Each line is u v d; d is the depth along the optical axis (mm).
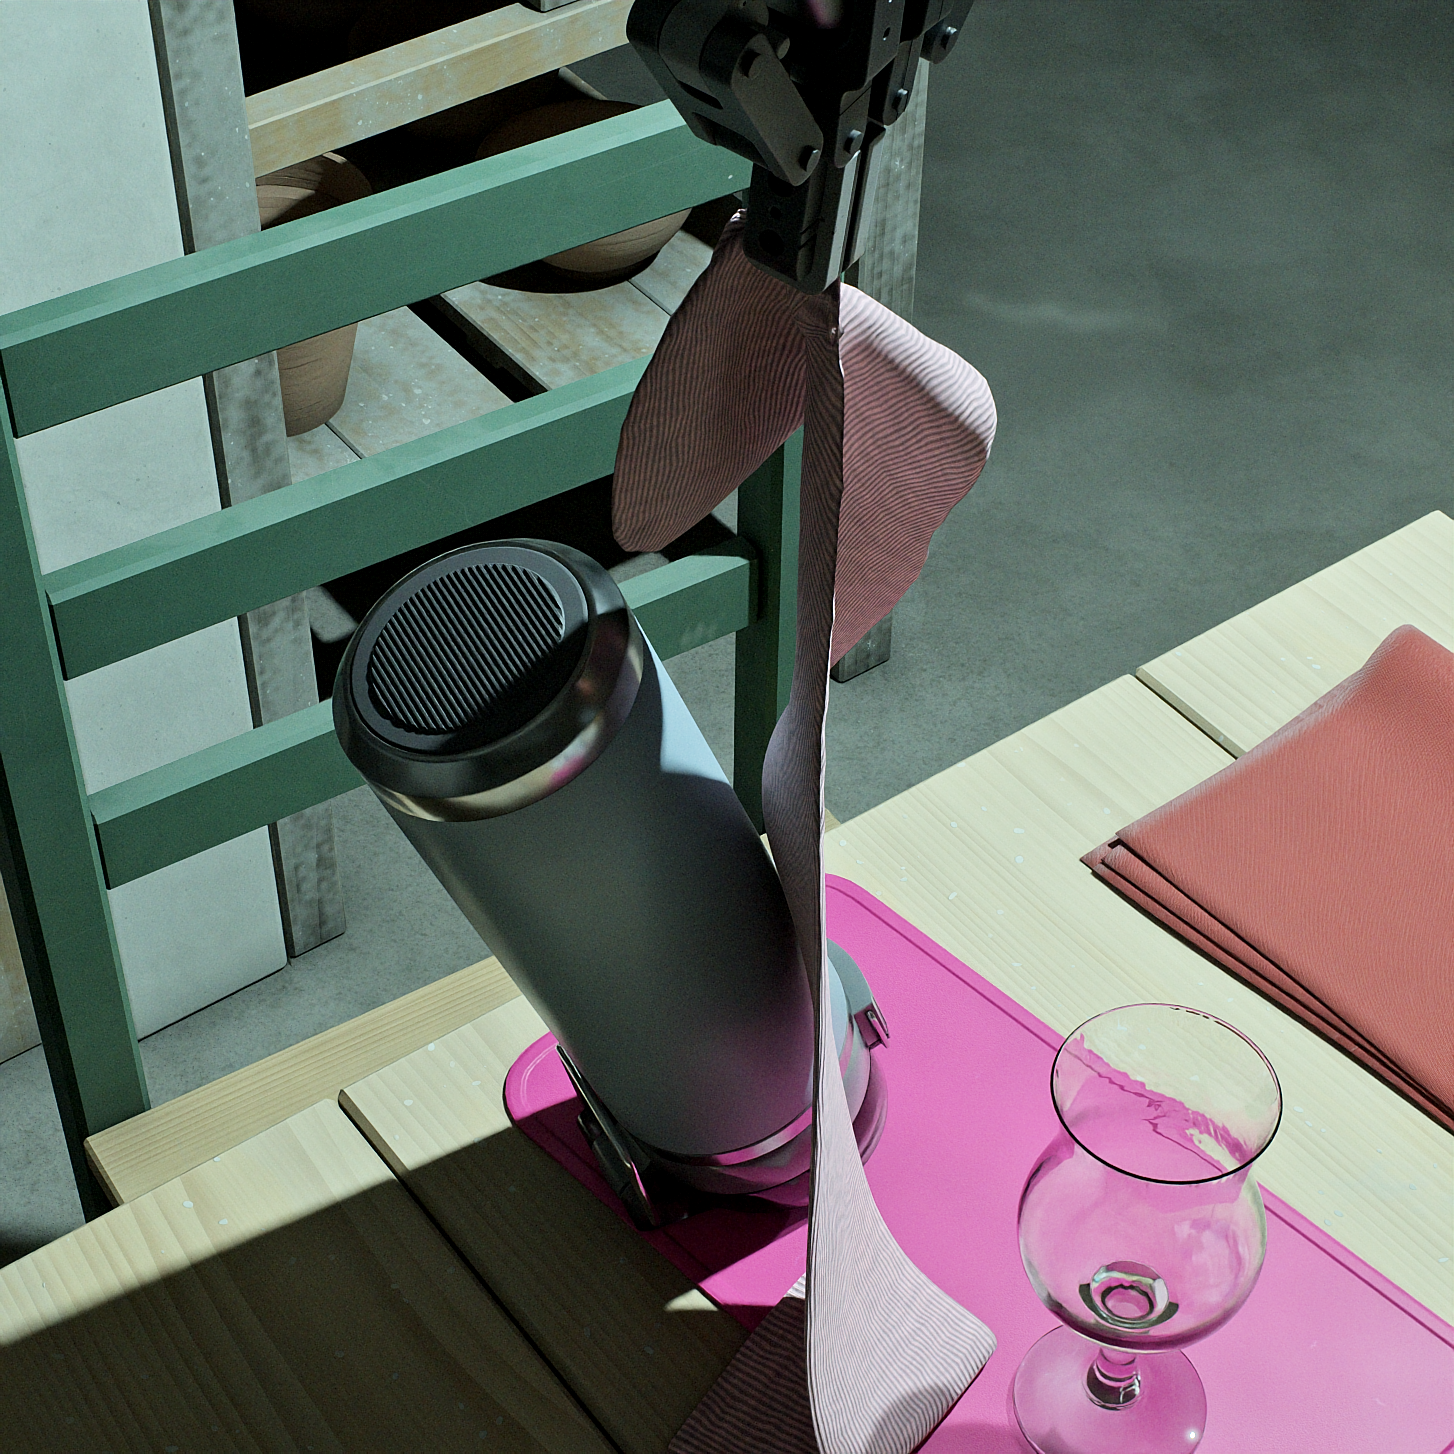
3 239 1470
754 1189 856
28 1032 1881
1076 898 975
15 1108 1858
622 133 1110
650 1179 873
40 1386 831
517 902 729
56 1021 1225
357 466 1151
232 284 1048
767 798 777
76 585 1097
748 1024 795
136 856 1199
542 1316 850
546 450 1187
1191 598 2234
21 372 1021
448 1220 876
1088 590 2240
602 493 2323
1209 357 2464
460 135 2057
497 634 705
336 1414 825
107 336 1032
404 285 1093
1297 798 1003
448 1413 826
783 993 802
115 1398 829
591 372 1911
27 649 1089
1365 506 2319
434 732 695
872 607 753
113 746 1725
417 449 1159
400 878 2010
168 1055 1891
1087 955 956
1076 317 2504
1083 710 1043
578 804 703
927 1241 869
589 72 2796
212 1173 888
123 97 1464
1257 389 2432
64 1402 827
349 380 1902
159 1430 821
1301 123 2739
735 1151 835
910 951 955
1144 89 2782
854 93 581
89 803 1181
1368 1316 851
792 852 753
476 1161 892
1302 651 1067
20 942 1218
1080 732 1035
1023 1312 851
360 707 707
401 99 1659
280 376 1807
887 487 697
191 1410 826
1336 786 1007
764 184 605
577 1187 885
